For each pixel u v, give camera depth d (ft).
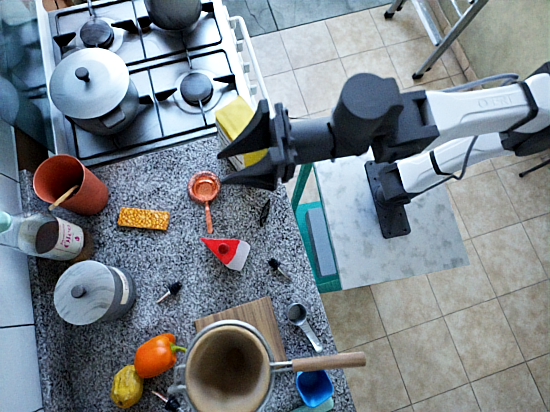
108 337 2.475
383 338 5.252
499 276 5.552
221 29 3.317
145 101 3.023
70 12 3.314
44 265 2.434
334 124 1.381
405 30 6.809
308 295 2.591
